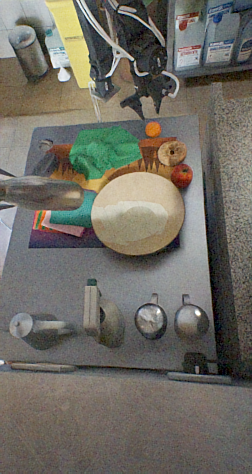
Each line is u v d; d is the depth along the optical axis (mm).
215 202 863
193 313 620
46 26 2442
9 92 2506
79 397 385
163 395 372
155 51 715
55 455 364
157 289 764
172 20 1818
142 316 634
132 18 704
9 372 412
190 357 430
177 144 911
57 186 597
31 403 391
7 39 2559
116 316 621
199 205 846
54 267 835
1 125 2358
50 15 2374
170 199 808
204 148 1084
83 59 2155
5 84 2556
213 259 906
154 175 822
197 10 2084
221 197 776
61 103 2358
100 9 1969
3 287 833
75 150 989
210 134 950
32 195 539
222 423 352
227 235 717
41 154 1018
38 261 850
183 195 867
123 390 381
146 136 980
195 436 351
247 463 337
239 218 811
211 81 2205
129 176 838
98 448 360
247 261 759
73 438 368
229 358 711
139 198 857
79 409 380
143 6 712
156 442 354
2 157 2215
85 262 826
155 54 720
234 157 894
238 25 1926
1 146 2263
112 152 937
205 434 350
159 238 779
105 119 2216
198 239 804
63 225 853
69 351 734
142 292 767
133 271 794
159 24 2378
